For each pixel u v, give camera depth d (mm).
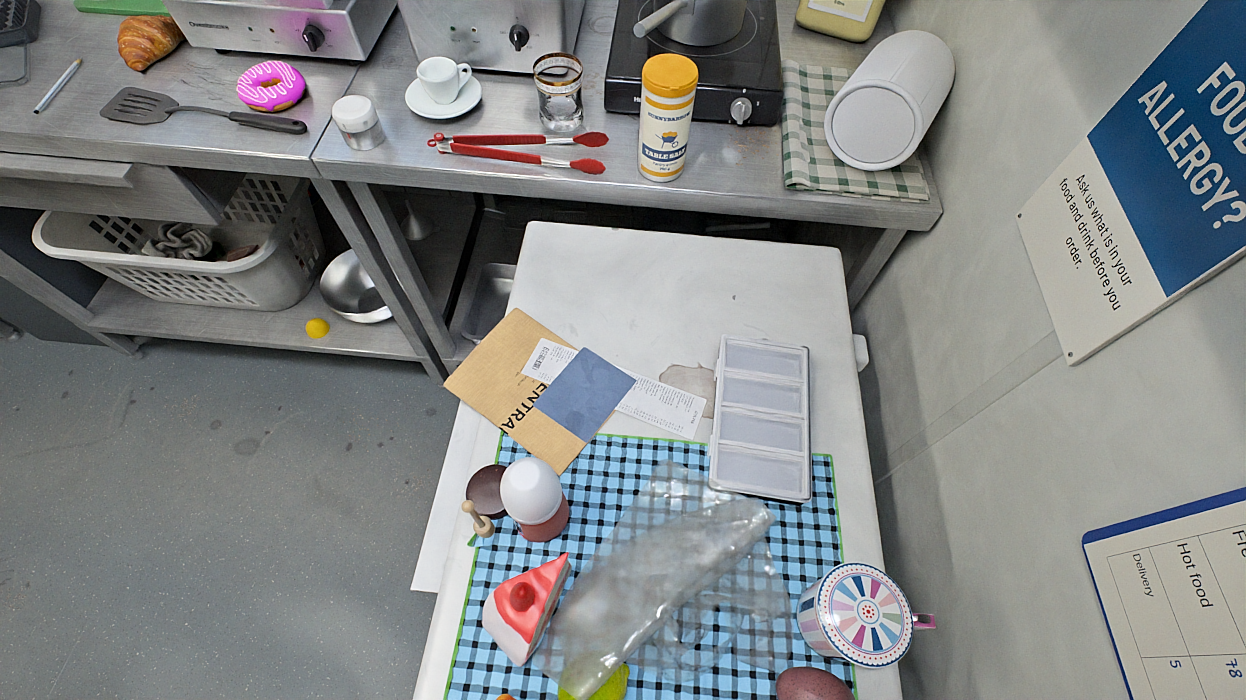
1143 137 507
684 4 856
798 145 889
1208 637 400
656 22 775
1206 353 442
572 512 649
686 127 786
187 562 1394
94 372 1651
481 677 563
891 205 849
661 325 785
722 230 1621
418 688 559
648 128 784
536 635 543
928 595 803
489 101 946
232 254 1600
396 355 1488
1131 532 467
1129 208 514
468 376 740
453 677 562
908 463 894
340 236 1685
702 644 584
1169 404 469
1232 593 387
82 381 1635
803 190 858
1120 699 489
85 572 1376
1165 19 506
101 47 989
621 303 803
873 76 771
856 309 1169
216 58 983
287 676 1278
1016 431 652
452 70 907
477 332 1525
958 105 844
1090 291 550
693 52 925
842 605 515
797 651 583
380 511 1471
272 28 922
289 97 902
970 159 798
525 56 936
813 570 625
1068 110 616
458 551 624
